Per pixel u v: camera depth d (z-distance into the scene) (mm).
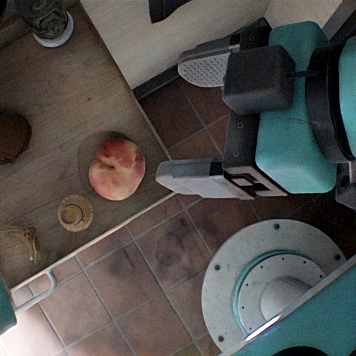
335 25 1428
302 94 279
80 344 1727
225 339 1691
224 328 1694
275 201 1782
